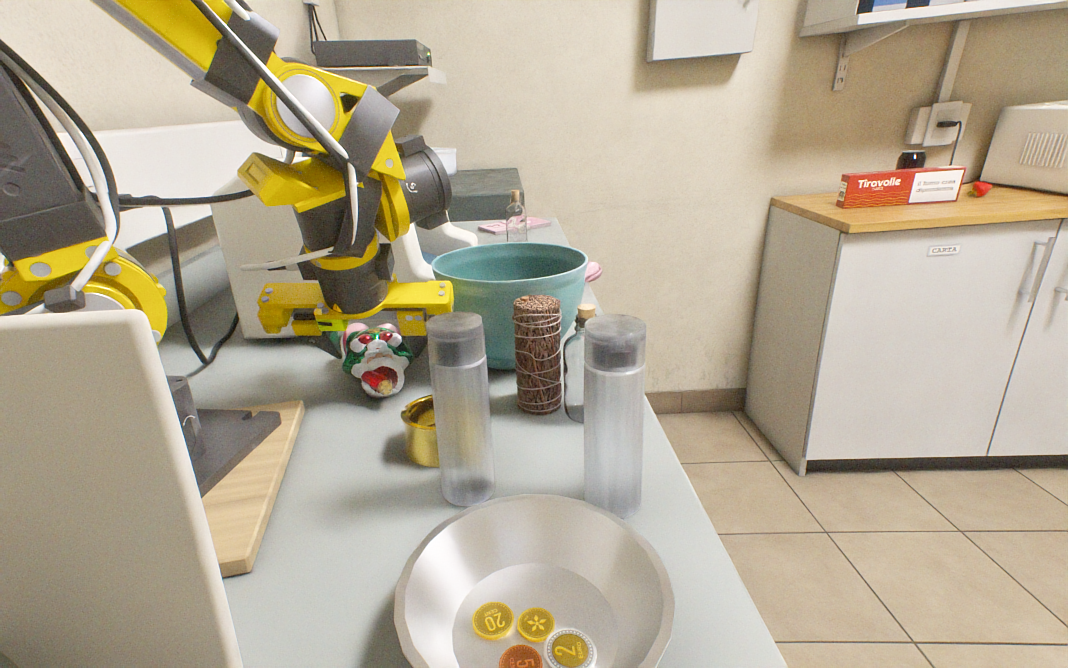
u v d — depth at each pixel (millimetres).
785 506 1778
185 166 772
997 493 1826
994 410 1808
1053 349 1739
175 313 788
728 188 1976
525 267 686
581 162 1928
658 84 1851
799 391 1863
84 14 699
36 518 169
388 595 343
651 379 2236
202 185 809
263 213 639
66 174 404
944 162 1973
